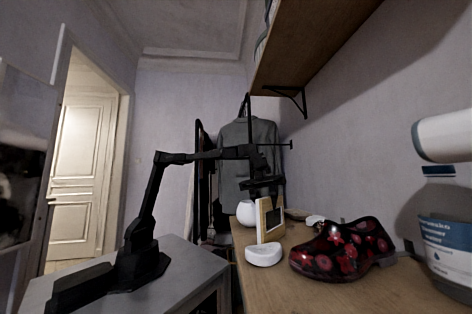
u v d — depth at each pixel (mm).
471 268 204
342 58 526
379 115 406
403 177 354
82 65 2121
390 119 380
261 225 391
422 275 268
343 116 525
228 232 1530
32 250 970
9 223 796
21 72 850
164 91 2198
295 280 264
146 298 376
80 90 2061
